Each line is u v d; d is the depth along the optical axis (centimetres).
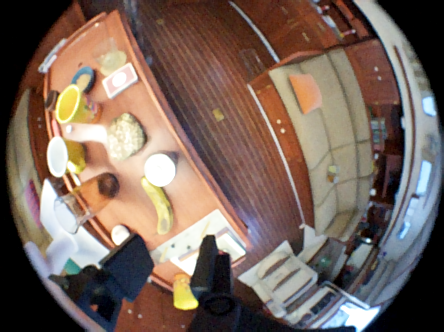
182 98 100.9
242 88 117.1
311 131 96.6
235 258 40.8
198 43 97.6
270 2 68.6
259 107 124.9
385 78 42.4
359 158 95.0
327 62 74.1
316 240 183.4
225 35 104.6
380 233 99.2
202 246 5.7
